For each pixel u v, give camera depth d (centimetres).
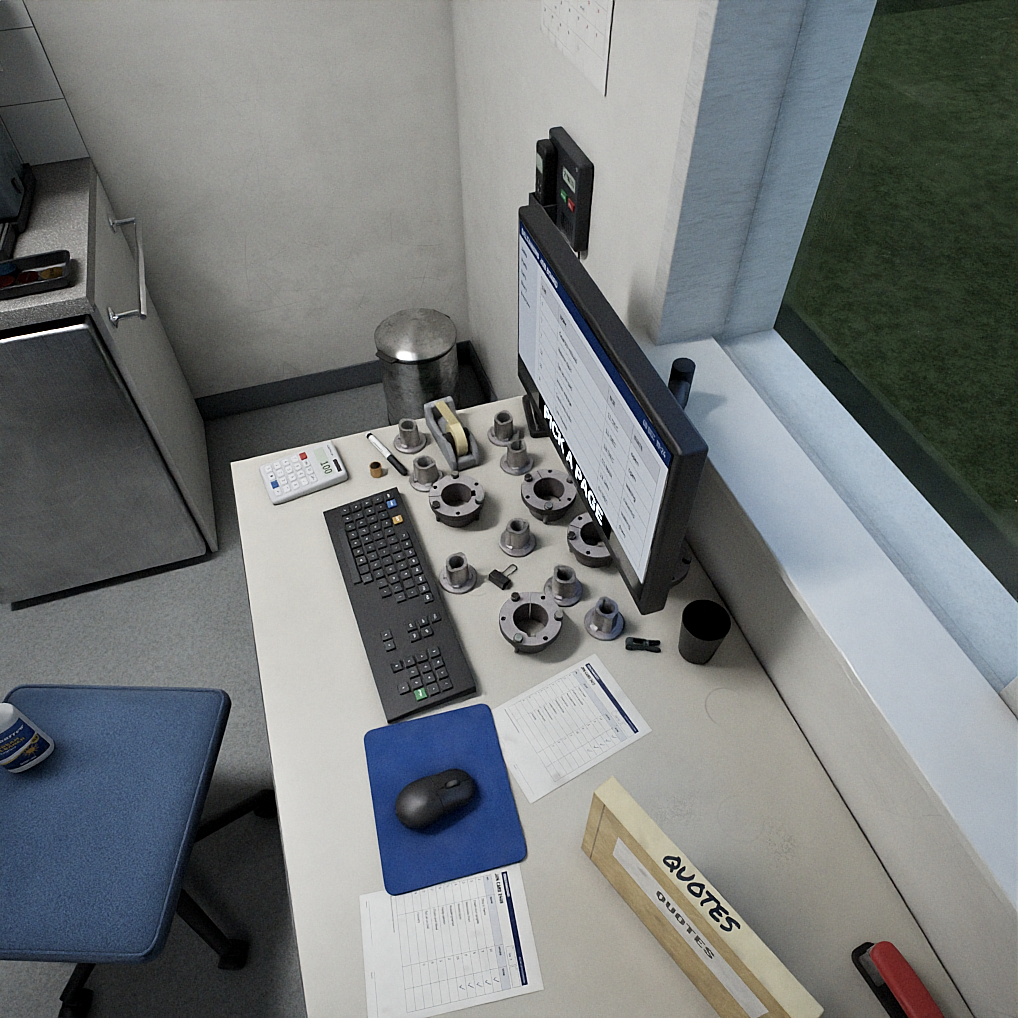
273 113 198.1
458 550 134.5
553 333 113.0
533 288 116.9
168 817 132.6
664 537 93.5
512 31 156.4
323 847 103.2
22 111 180.1
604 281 143.0
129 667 202.9
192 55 183.1
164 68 183.3
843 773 105.7
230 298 232.2
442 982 93.1
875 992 91.6
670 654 121.2
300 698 117.0
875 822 101.1
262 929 163.3
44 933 122.1
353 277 240.1
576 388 109.2
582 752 111.1
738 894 99.1
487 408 157.3
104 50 176.9
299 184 213.6
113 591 218.1
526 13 146.9
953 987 92.4
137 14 174.0
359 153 212.5
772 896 98.9
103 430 179.0
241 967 156.4
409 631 122.0
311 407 265.8
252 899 167.0
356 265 237.4
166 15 175.8
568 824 104.9
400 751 111.1
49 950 121.4
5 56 171.5
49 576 207.6
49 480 184.5
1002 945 83.3
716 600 127.5
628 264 131.2
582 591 128.2
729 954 77.5
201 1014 153.7
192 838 132.9
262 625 125.2
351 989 92.8
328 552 134.4
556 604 121.5
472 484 137.6
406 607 125.0
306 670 119.9
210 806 179.7
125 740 141.0
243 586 218.9
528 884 100.1
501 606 127.1
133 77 182.6
